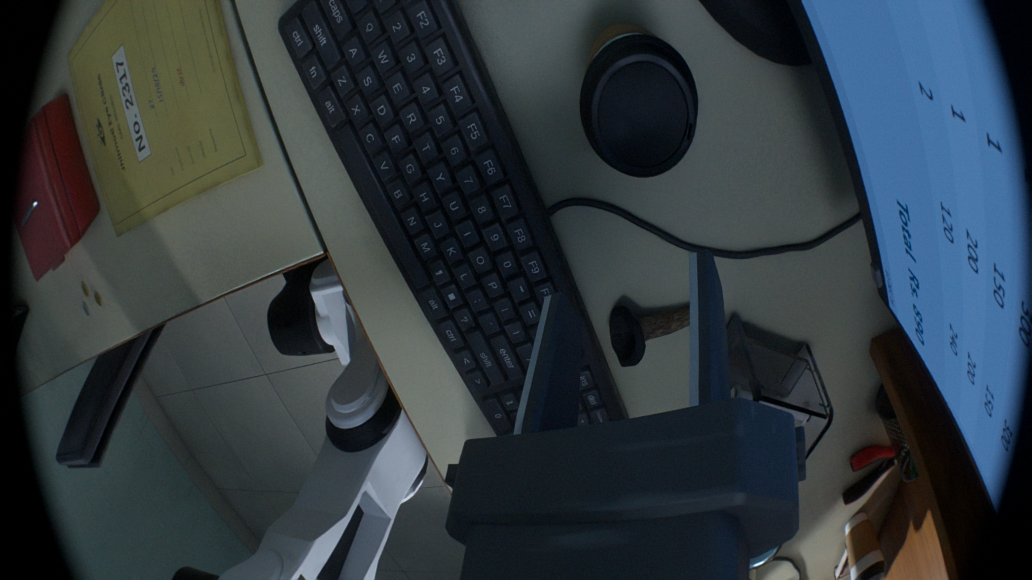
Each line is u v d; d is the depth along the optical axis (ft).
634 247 1.303
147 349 2.586
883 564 1.595
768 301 1.339
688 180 1.196
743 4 0.924
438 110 1.092
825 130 1.071
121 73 1.112
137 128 1.214
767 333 1.395
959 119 0.299
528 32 1.065
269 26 1.080
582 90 0.810
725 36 1.009
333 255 1.408
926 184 0.444
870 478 1.697
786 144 1.110
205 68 1.116
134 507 5.228
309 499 2.083
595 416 1.499
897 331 1.317
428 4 0.976
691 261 0.552
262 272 1.469
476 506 0.463
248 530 7.799
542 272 1.268
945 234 0.432
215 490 7.238
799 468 0.403
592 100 0.782
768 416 0.371
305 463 6.254
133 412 5.733
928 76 0.331
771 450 0.354
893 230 0.641
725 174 1.174
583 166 1.210
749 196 1.193
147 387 6.151
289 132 1.226
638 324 1.300
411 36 1.031
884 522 1.941
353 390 2.338
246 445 6.332
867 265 1.237
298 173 1.286
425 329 1.504
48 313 1.893
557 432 0.461
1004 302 0.299
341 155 1.203
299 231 1.378
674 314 1.346
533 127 1.175
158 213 1.375
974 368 0.429
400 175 1.205
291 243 1.402
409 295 1.449
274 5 1.052
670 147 0.803
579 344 0.660
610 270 1.344
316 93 1.123
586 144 1.182
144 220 1.397
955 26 0.237
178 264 1.501
